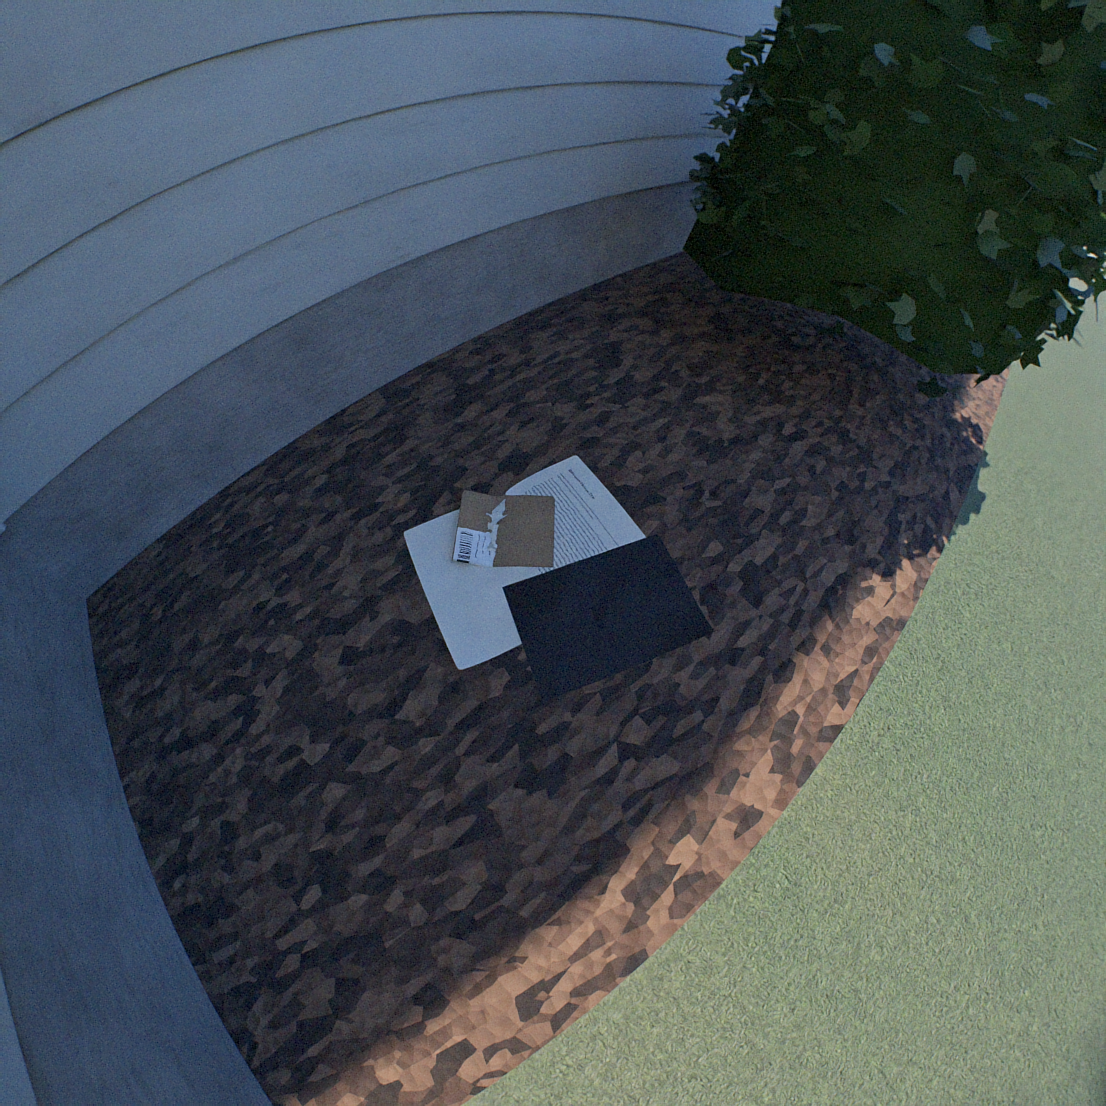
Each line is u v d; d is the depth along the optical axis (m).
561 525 0.570
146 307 0.387
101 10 0.162
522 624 0.502
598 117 0.597
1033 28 0.216
